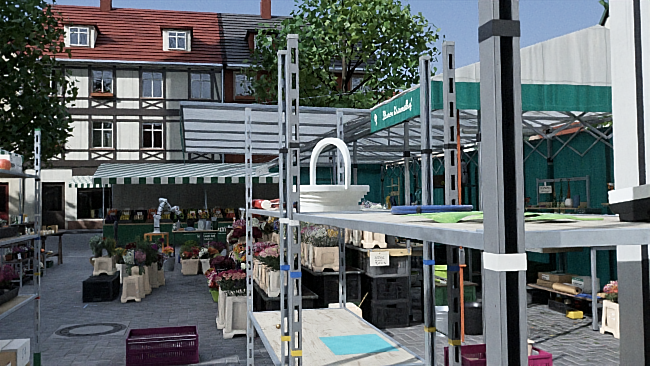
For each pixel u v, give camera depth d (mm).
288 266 2107
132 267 9427
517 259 627
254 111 7014
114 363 5366
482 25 652
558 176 8554
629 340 1429
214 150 12178
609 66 5432
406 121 7128
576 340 5981
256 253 6911
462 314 5222
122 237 19580
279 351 2475
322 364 2268
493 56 630
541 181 8466
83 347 6007
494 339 631
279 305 6187
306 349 2502
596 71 5402
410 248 6727
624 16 1434
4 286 3984
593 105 5386
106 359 5507
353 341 2624
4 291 3962
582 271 8020
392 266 6714
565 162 8380
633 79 1401
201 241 17261
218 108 6694
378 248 6758
